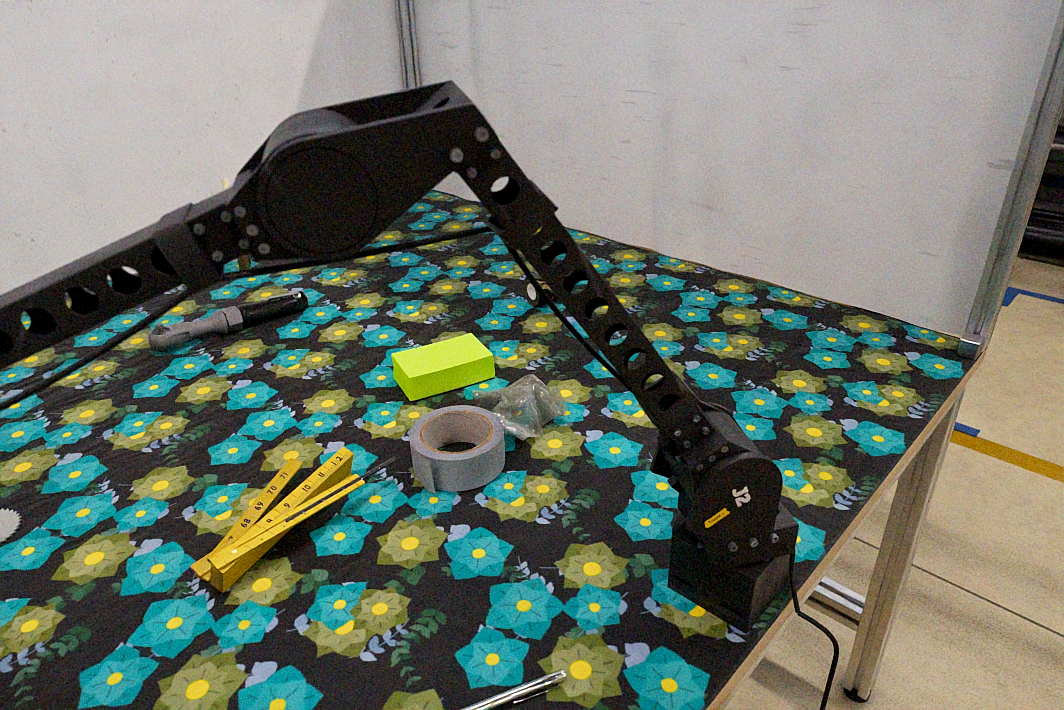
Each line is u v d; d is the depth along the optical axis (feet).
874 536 6.102
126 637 2.202
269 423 3.172
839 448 2.920
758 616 2.192
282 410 3.259
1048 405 7.701
